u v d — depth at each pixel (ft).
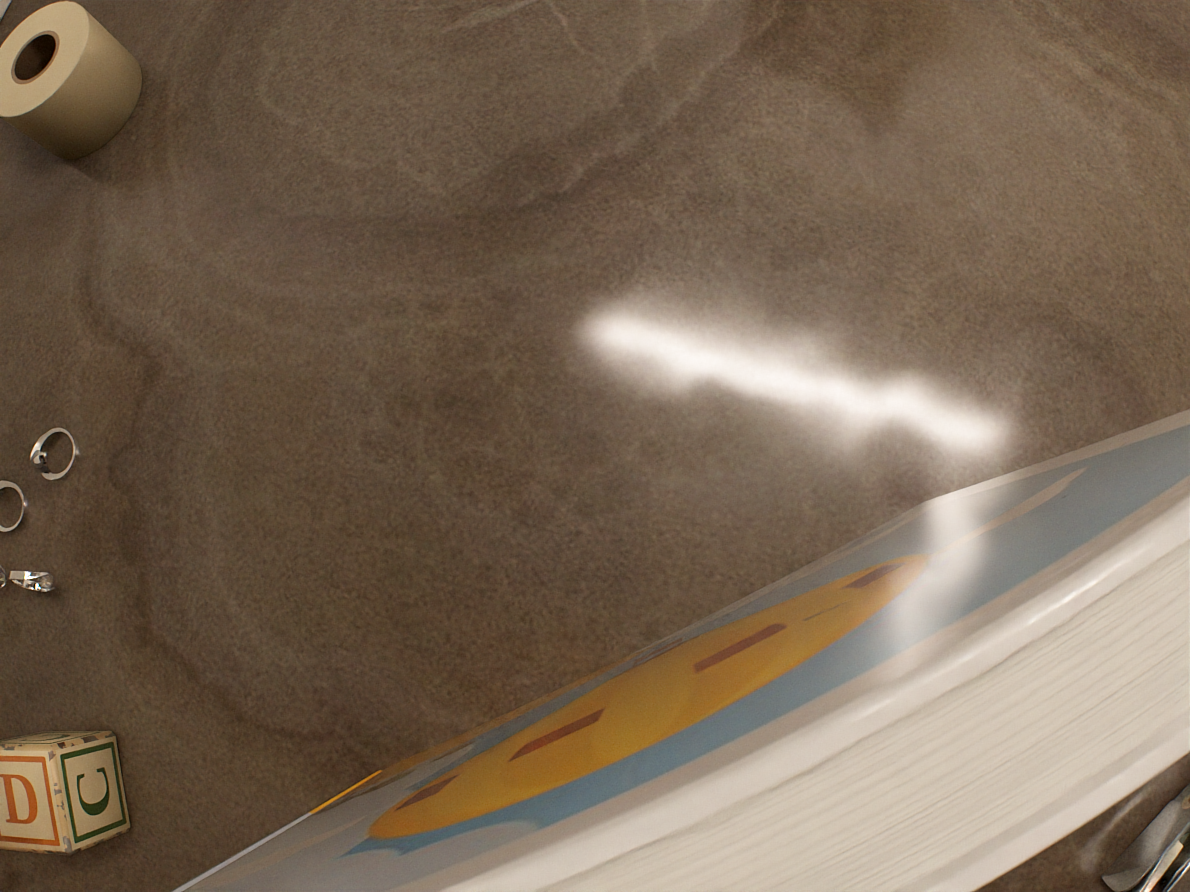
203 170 1.043
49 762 0.820
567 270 0.970
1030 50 0.951
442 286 0.983
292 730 0.935
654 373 0.945
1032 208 0.925
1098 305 0.903
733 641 0.512
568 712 0.576
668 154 0.977
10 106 0.932
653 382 0.944
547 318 0.965
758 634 0.481
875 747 0.212
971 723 0.210
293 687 0.941
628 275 0.962
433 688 0.926
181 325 1.015
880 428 0.913
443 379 0.968
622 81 0.996
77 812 0.839
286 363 0.992
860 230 0.942
